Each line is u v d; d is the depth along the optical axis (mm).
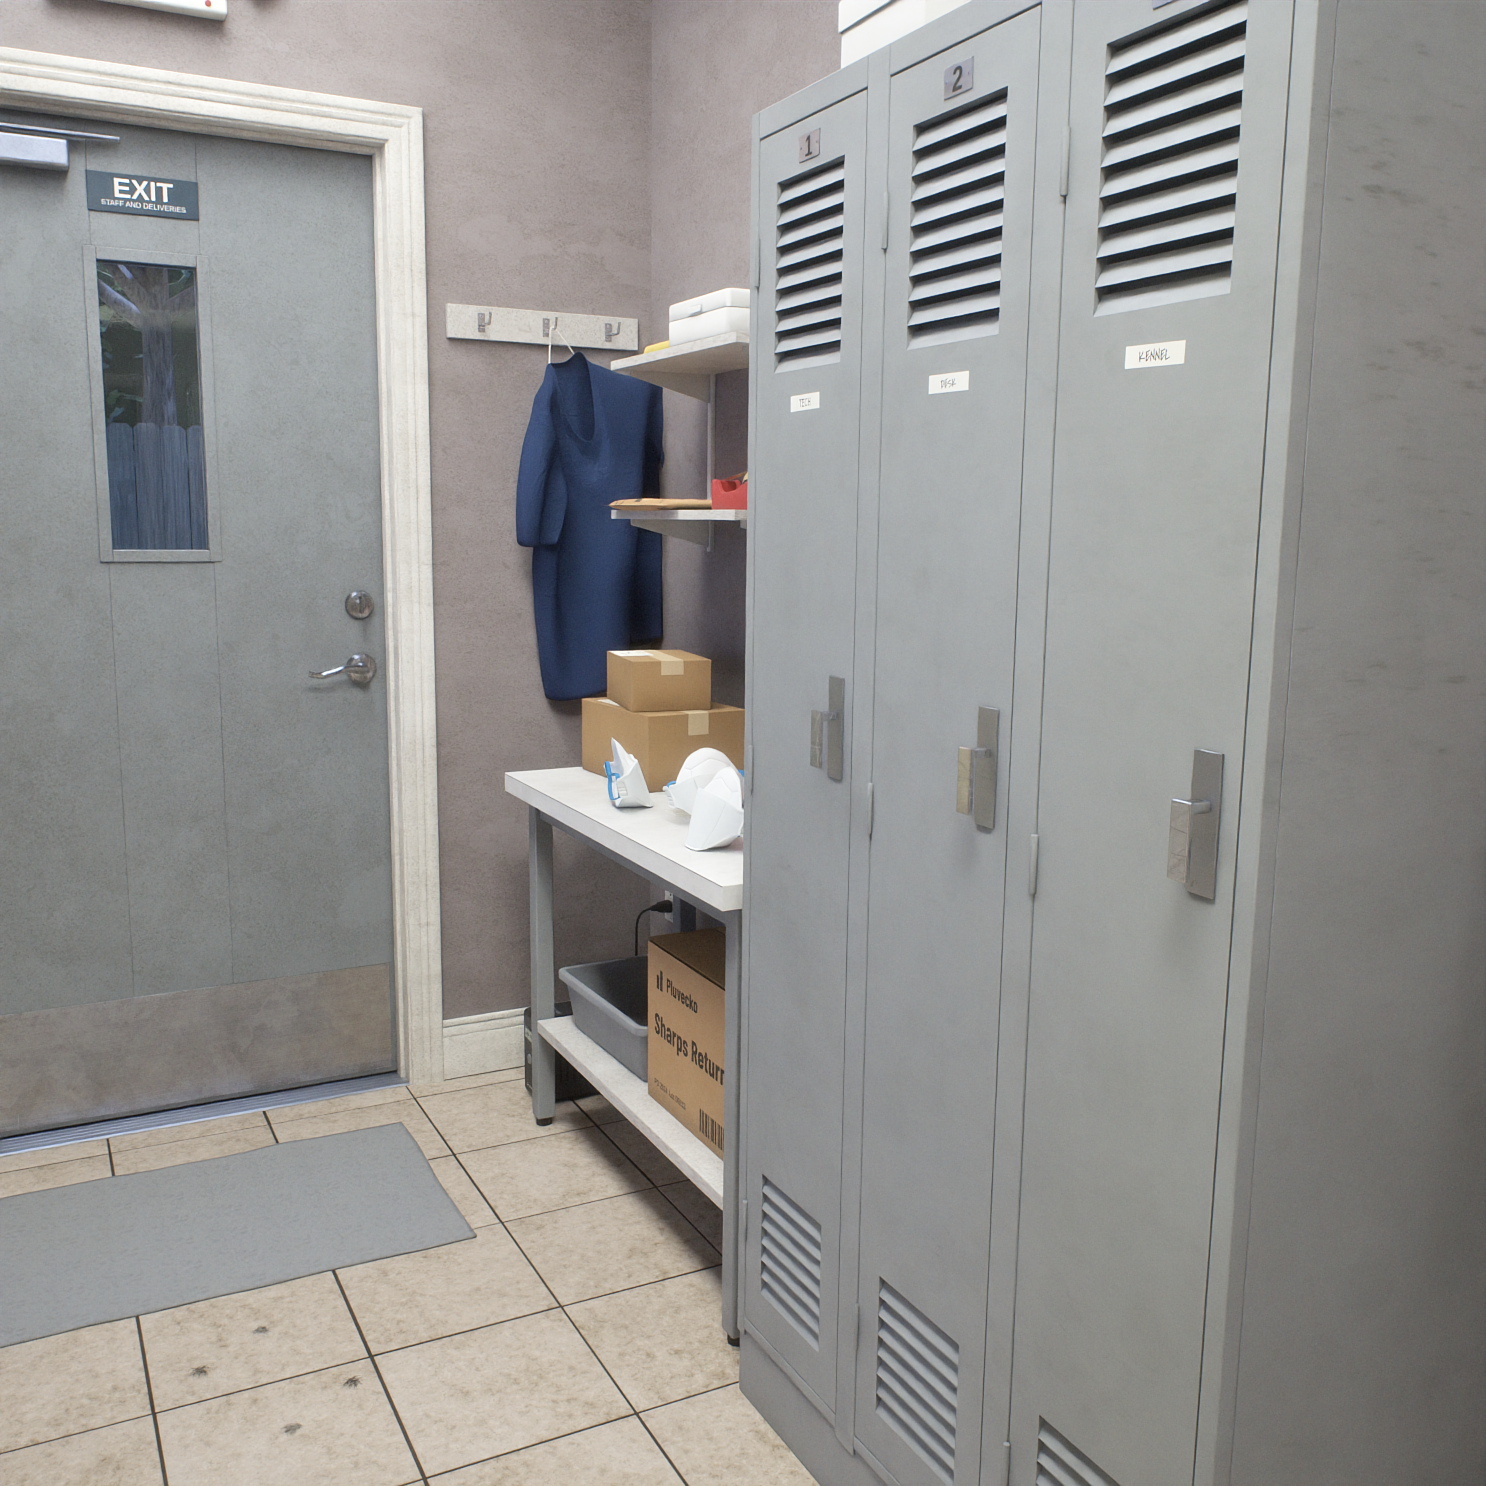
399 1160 2795
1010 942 1431
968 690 1469
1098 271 1264
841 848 1718
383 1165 2773
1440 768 1229
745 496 2505
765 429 1822
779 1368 1959
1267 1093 1184
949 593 1488
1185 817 1164
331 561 3010
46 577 2759
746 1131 1997
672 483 3146
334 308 2939
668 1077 2471
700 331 2512
